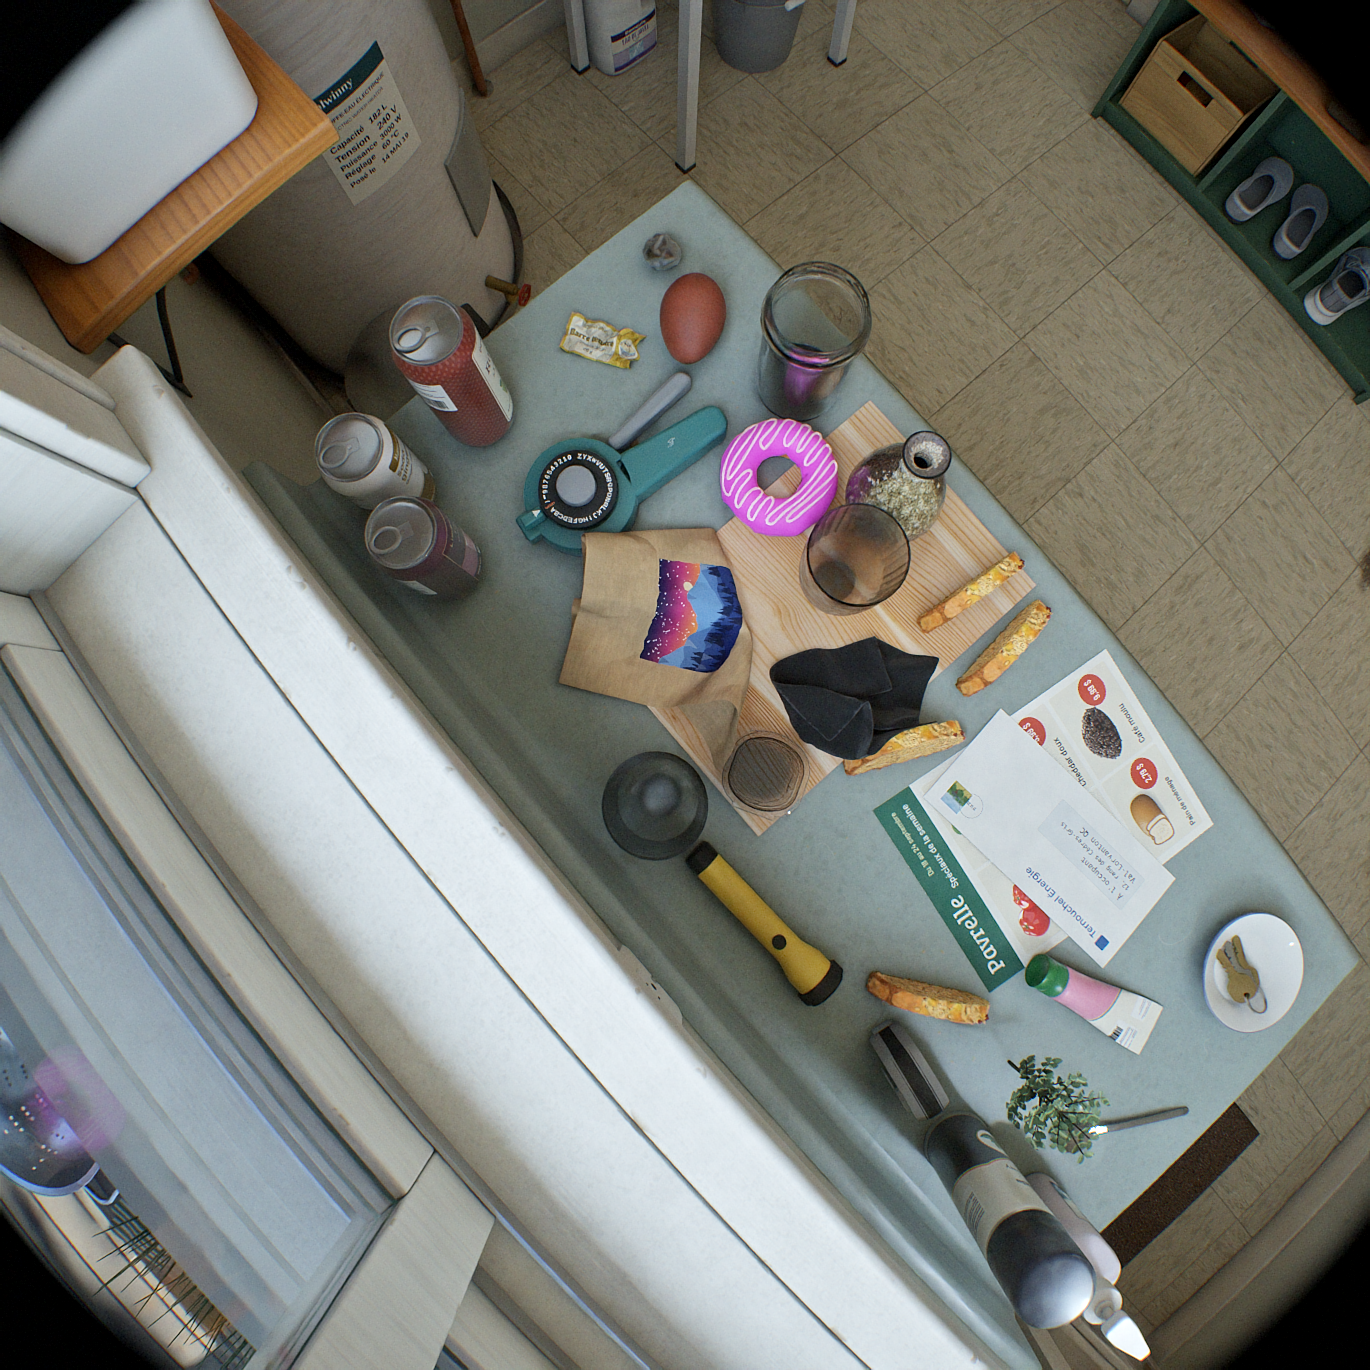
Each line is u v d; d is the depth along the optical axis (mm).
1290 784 1545
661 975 561
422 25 982
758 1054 585
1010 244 1645
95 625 366
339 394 1619
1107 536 1590
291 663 364
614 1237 341
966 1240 623
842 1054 638
